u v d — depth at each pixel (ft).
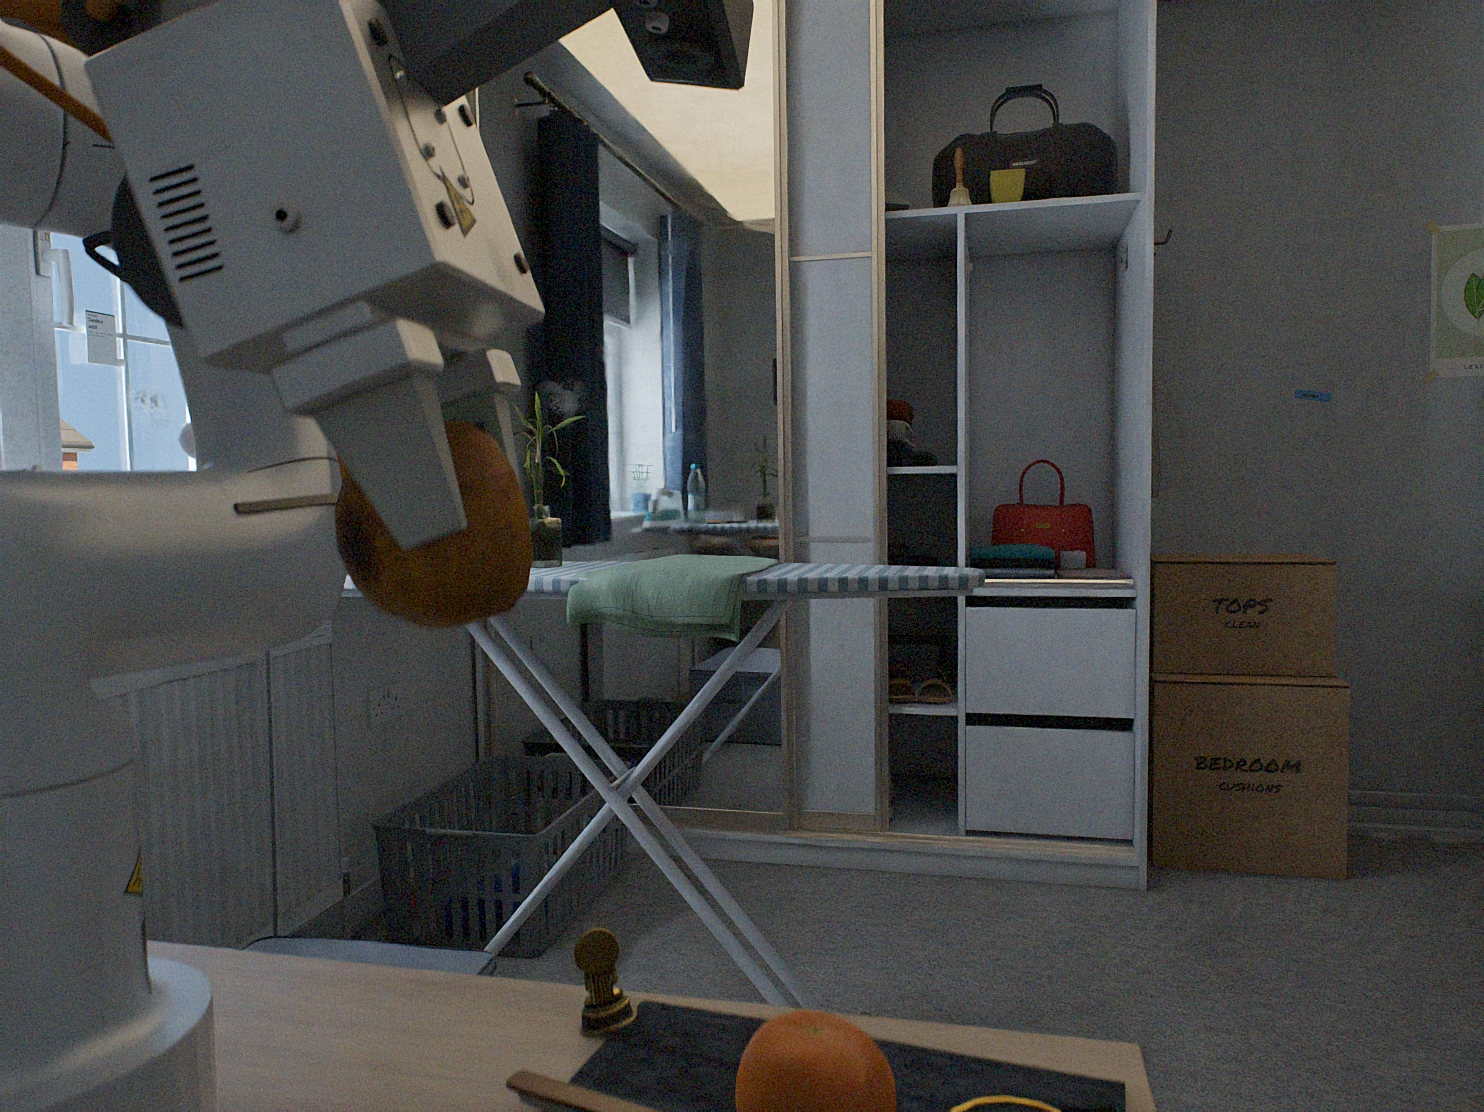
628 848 9.549
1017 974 7.092
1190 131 9.984
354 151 0.738
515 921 6.212
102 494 1.248
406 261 0.741
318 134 0.739
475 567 0.848
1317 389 9.887
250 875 6.425
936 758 10.899
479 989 1.881
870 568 5.707
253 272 0.752
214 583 1.312
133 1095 1.189
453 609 0.867
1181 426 10.190
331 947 5.516
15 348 5.933
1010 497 10.536
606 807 6.029
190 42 0.742
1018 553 9.050
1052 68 10.155
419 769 8.889
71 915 1.194
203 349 0.760
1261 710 8.710
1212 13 9.867
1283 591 8.881
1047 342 10.347
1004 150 9.043
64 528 1.192
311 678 6.989
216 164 0.748
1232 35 9.841
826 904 8.316
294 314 0.752
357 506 0.846
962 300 8.777
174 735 5.826
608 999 1.731
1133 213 8.839
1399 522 9.805
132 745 1.299
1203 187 9.992
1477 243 9.492
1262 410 10.011
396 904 7.886
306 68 0.736
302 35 0.734
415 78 0.832
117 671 1.297
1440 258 9.569
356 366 0.754
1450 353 9.605
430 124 0.831
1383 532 9.843
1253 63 9.816
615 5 0.865
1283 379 9.949
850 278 8.868
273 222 0.738
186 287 0.757
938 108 10.430
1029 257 10.329
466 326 0.920
